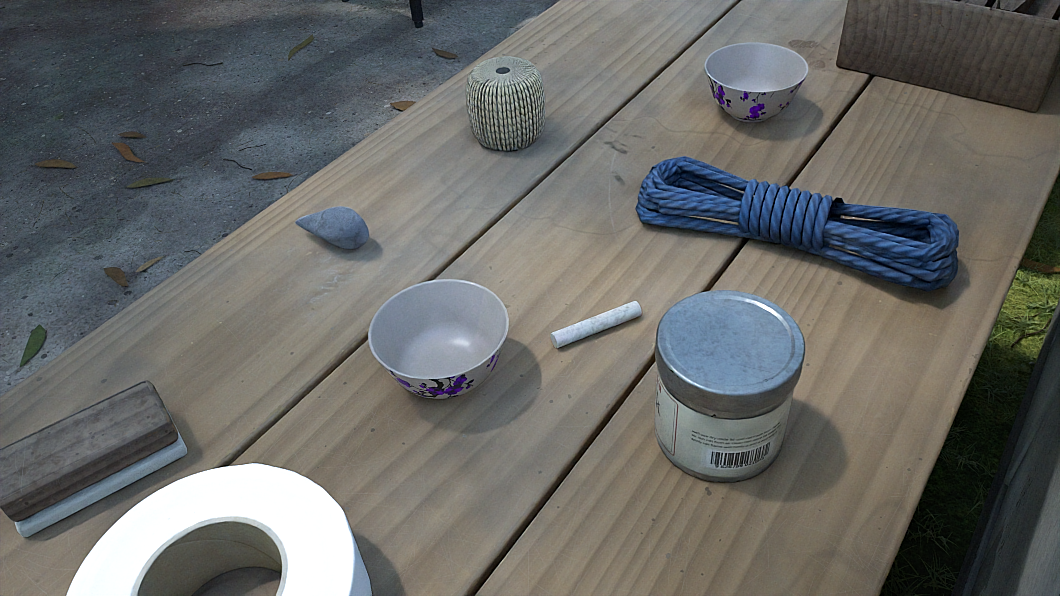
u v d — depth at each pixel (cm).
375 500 56.0
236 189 210.0
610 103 90.2
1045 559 63.5
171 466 59.0
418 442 59.3
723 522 53.2
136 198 209.9
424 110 91.5
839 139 82.8
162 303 71.5
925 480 54.7
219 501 50.3
